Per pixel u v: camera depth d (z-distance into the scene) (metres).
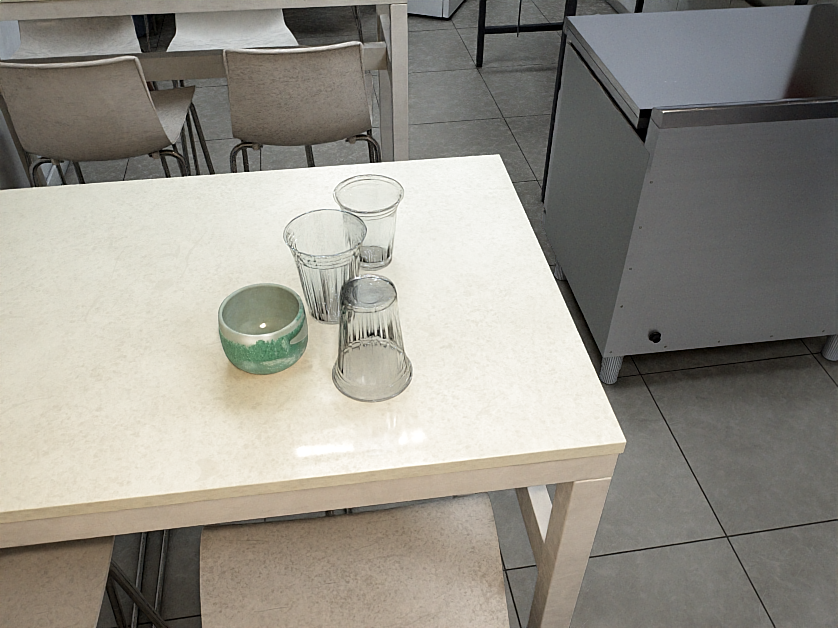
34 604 1.074
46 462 0.783
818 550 1.945
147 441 0.804
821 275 2.151
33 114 1.908
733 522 2.008
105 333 0.932
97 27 2.710
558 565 0.965
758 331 2.272
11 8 1.889
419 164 1.239
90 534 0.787
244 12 2.787
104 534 0.790
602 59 2.068
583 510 0.887
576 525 0.907
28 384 0.867
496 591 1.083
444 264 1.037
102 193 1.173
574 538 0.926
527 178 3.321
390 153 2.925
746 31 2.223
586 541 0.935
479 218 1.121
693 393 2.359
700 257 2.042
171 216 1.125
